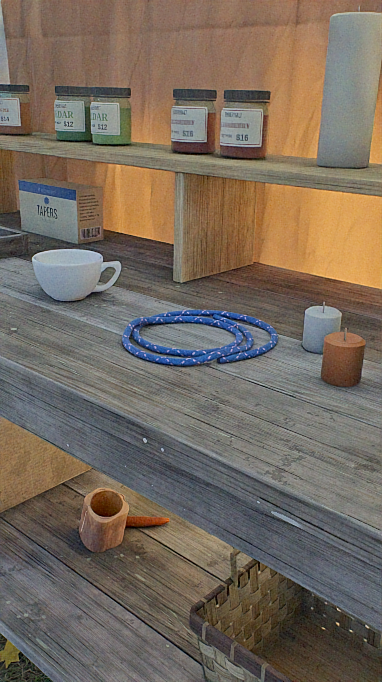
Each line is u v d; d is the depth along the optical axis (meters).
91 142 1.344
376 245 1.208
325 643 1.082
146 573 1.233
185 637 1.092
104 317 0.939
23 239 1.271
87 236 1.397
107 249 1.346
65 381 0.726
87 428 0.776
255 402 0.689
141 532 1.346
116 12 1.476
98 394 0.697
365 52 0.917
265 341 0.863
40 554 1.277
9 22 1.733
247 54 1.277
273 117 1.291
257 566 1.027
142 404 0.677
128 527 1.361
